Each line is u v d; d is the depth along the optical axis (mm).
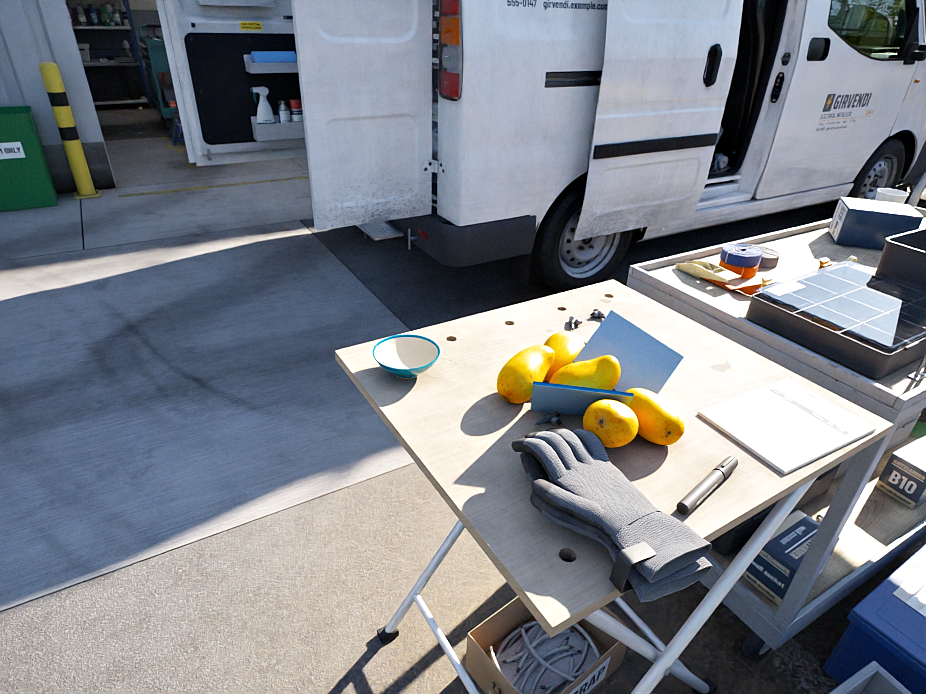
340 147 2265
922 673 1151
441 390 910
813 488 1473
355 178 2354
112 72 7641
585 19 2353
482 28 2139
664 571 582
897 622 1218
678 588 600
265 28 3033
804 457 791
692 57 2577
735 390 937
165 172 4963
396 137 2362
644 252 3688
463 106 2233
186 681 1293
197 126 3081
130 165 5125
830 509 1048
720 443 820
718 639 1422
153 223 3855
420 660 1352
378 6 2105
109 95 7685
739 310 1191
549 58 2324
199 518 1697
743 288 1249
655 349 900
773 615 1217
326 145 2232
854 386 958
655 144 2691
